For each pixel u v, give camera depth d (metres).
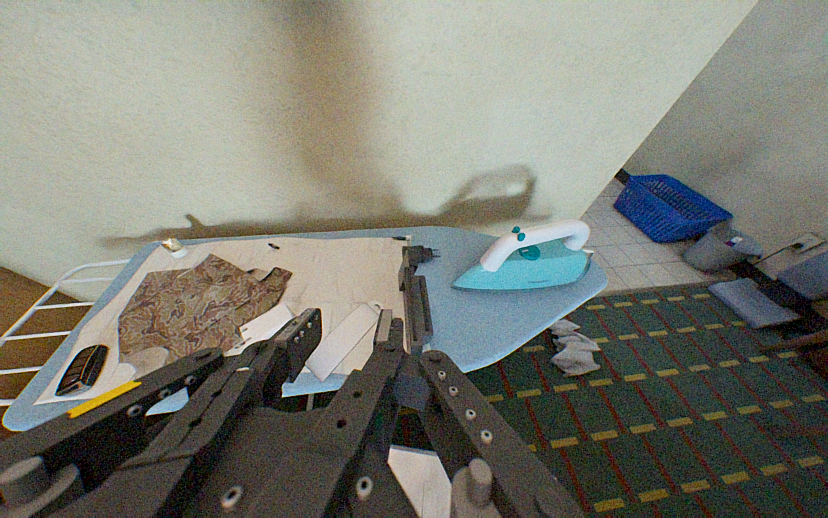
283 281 0.469
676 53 0.416
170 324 0.404
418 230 0.588
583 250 0.501
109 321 0.405
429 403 0.084
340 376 0.365
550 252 0.455
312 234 0.563
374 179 0.537
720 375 1.211
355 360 0.381
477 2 0.335
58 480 0.052
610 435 1.026
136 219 0.540
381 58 0.370
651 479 0.938
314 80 0.381
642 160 2.216
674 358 1.258
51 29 0.305
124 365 0.362
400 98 0.416
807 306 1.399
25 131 0.385
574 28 0.371
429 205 0.618
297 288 0.464
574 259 0.451
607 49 0.398
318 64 0.366
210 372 0.083
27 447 0.052
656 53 0.412
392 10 0.330
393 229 0.586
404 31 0.349
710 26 0.391
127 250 0.608
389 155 0.496
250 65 0.357
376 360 0.085
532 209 0.679
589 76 0.427
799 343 1.176
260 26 0.326
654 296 1.514
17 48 0.314
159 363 0.364
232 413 0.058
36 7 0.289
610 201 2.188
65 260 0.608
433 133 0.472
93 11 0.297
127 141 0.415
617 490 0.913
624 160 0.584
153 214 0.535
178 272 0.473
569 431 1.029
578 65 0.411
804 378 1.220
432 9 0.334
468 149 0.508
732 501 0.907
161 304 0.427
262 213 0.571
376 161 0.503
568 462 0.961
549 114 0.472
